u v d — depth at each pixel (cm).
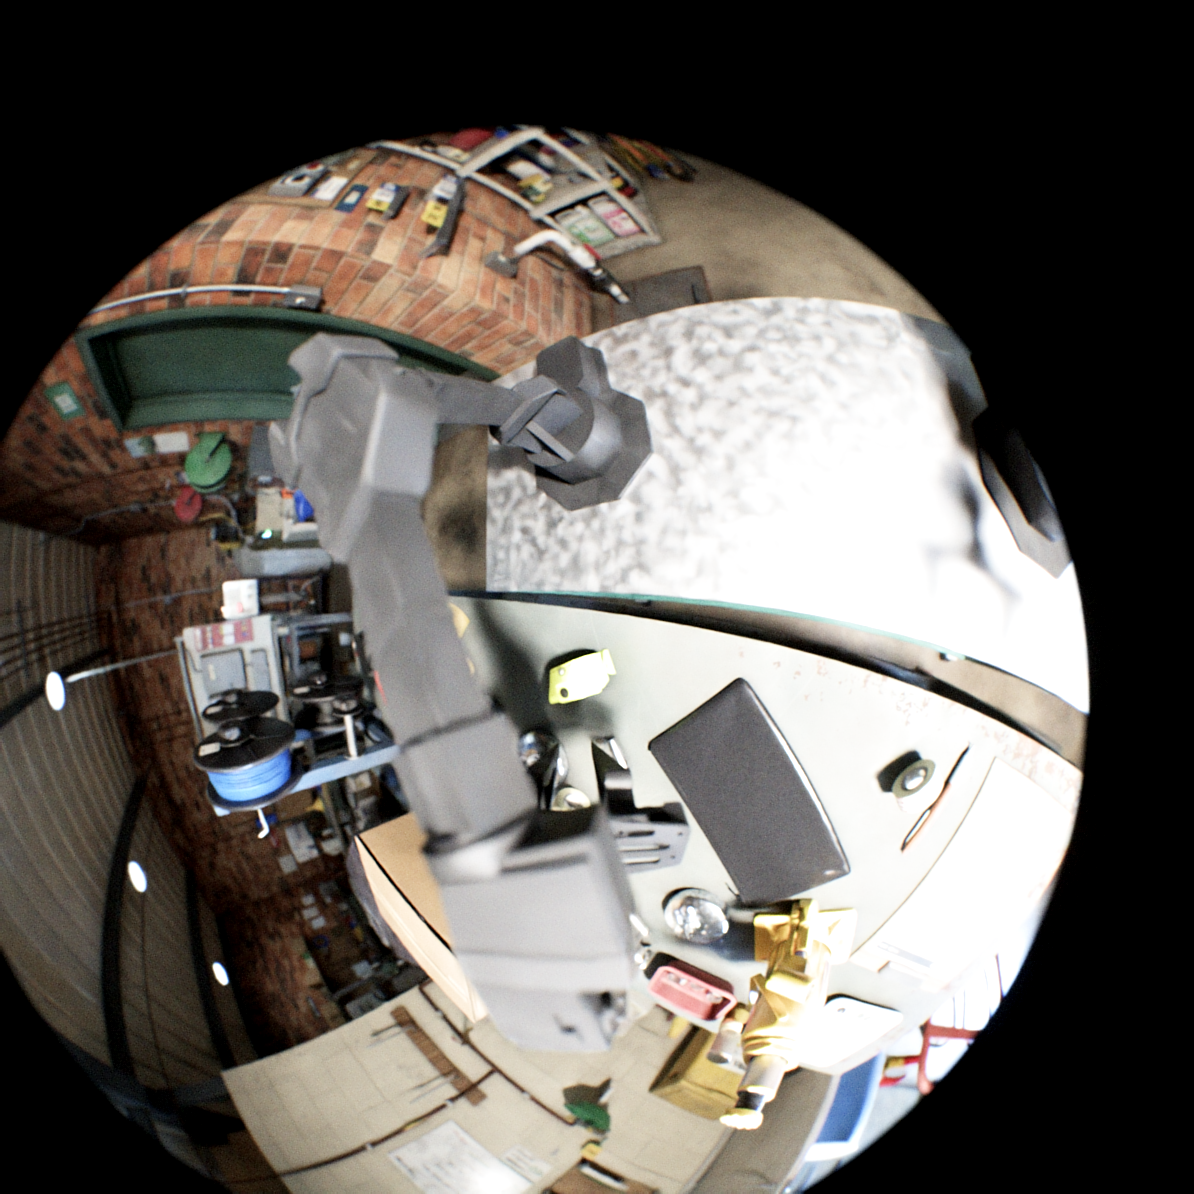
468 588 190.7
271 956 352.1
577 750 48.4
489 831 9.4
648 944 44.6
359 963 389.0
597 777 26.4
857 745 21.6
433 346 79.8
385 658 12.0
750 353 19.5
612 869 9.4
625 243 49.0
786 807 27.3
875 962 16.3
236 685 226.1
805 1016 13.8
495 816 9.7
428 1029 131.5
